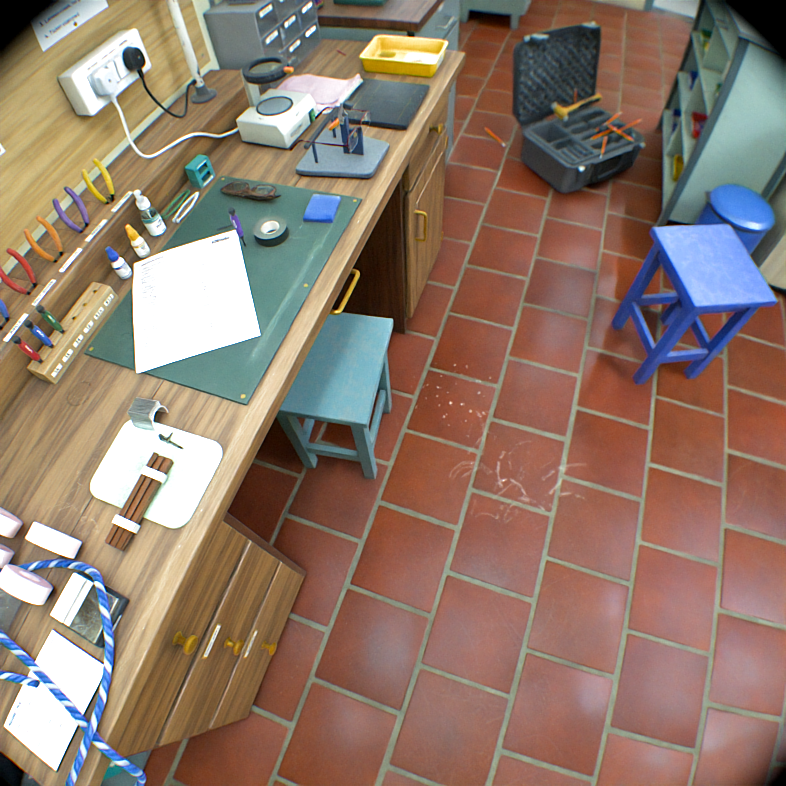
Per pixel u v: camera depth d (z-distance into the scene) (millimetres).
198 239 886
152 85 949
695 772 1049
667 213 1831
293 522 1434
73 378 753
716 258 1270
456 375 1656
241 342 760
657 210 2017
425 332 1750
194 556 608
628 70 2663
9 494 658
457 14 1585
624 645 1220
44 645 551
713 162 1580
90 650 551
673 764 1066
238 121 991
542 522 1394
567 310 1765
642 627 1237
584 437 1516
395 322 1703
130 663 544
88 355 774
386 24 1235
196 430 694
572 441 1512
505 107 2461
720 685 1146
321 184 951
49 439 700
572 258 1892
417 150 1173
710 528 1351
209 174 978
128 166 917
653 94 2516
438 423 1568
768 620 1211
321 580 1349
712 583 1276
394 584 1334
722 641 1199
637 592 1282
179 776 1117
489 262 1901
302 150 1015
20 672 538
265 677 1232
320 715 1183
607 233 1954
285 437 1573
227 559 786
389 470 1500
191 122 982
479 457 1505
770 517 1350
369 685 1213
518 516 1407
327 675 1229
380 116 1037
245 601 913
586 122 2181
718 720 1104
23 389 749
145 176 893
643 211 2015
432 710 1176
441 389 1630
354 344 1185
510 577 1325
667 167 1991
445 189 2134
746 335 1676
